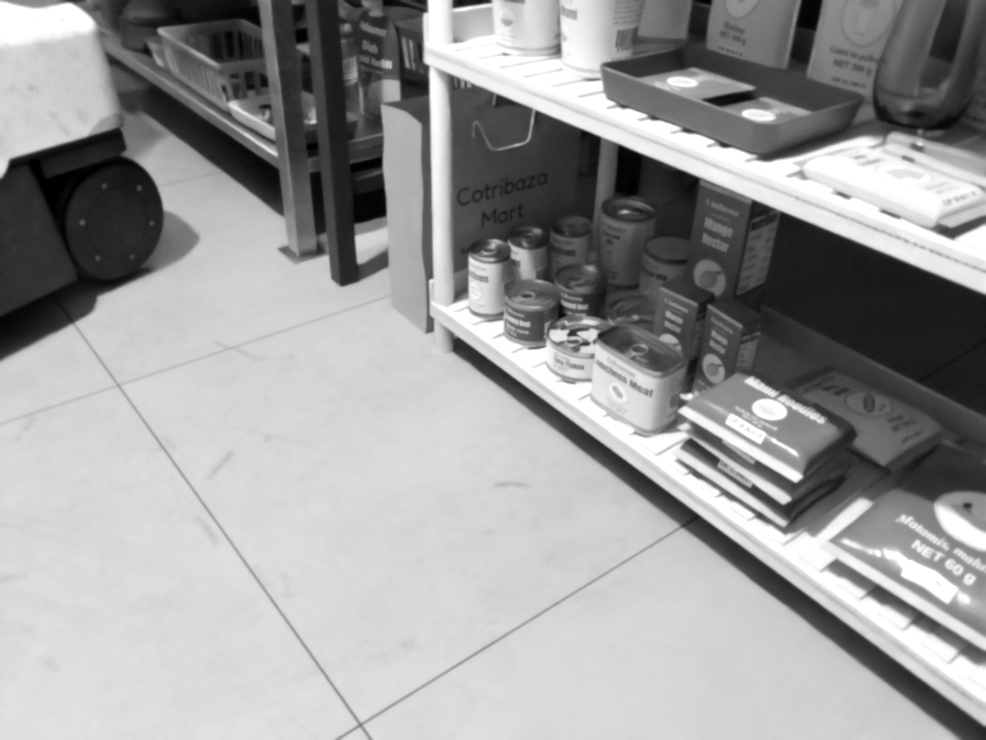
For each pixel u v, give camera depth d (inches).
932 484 31.83
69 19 44.35
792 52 37.95
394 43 55.76
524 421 42.32
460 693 29.72
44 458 39.19
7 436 40.40
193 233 58.40
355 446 40.42
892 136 28.11
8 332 47.71
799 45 37.58
